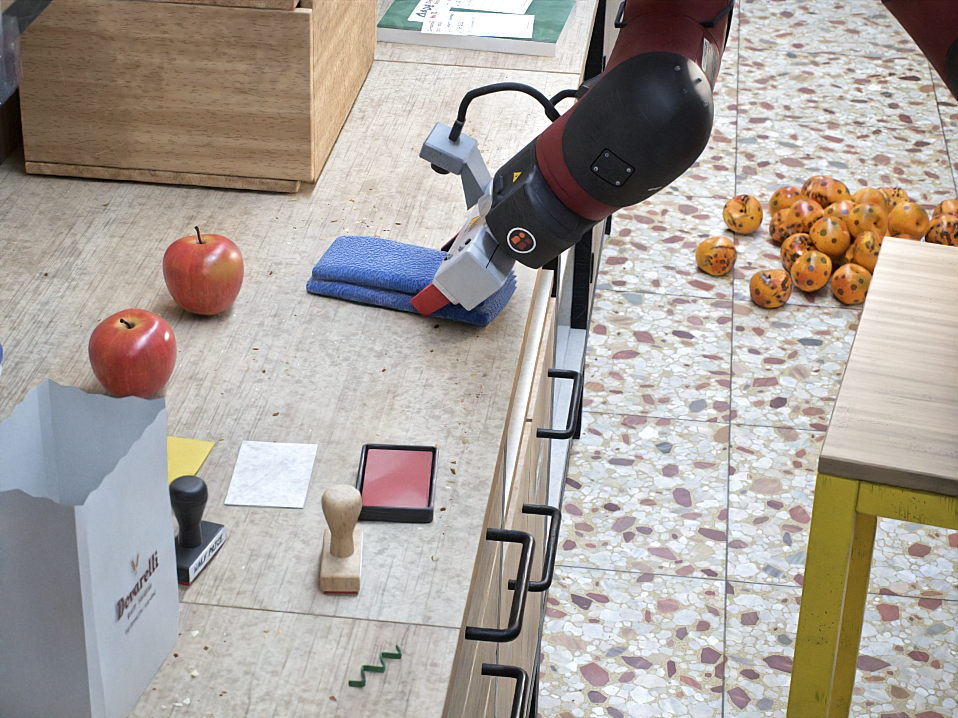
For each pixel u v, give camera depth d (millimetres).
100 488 1115
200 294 1622
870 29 5030
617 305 3675
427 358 1601
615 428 3292
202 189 1874
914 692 2706
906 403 1589
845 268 3688
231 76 1814
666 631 2812
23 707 1166
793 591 2904
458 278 1589
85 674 1142
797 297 3723
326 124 1902
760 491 3136
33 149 1871
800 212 3799
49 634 1144
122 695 1185
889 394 1601
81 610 1123
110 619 1155
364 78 2102
